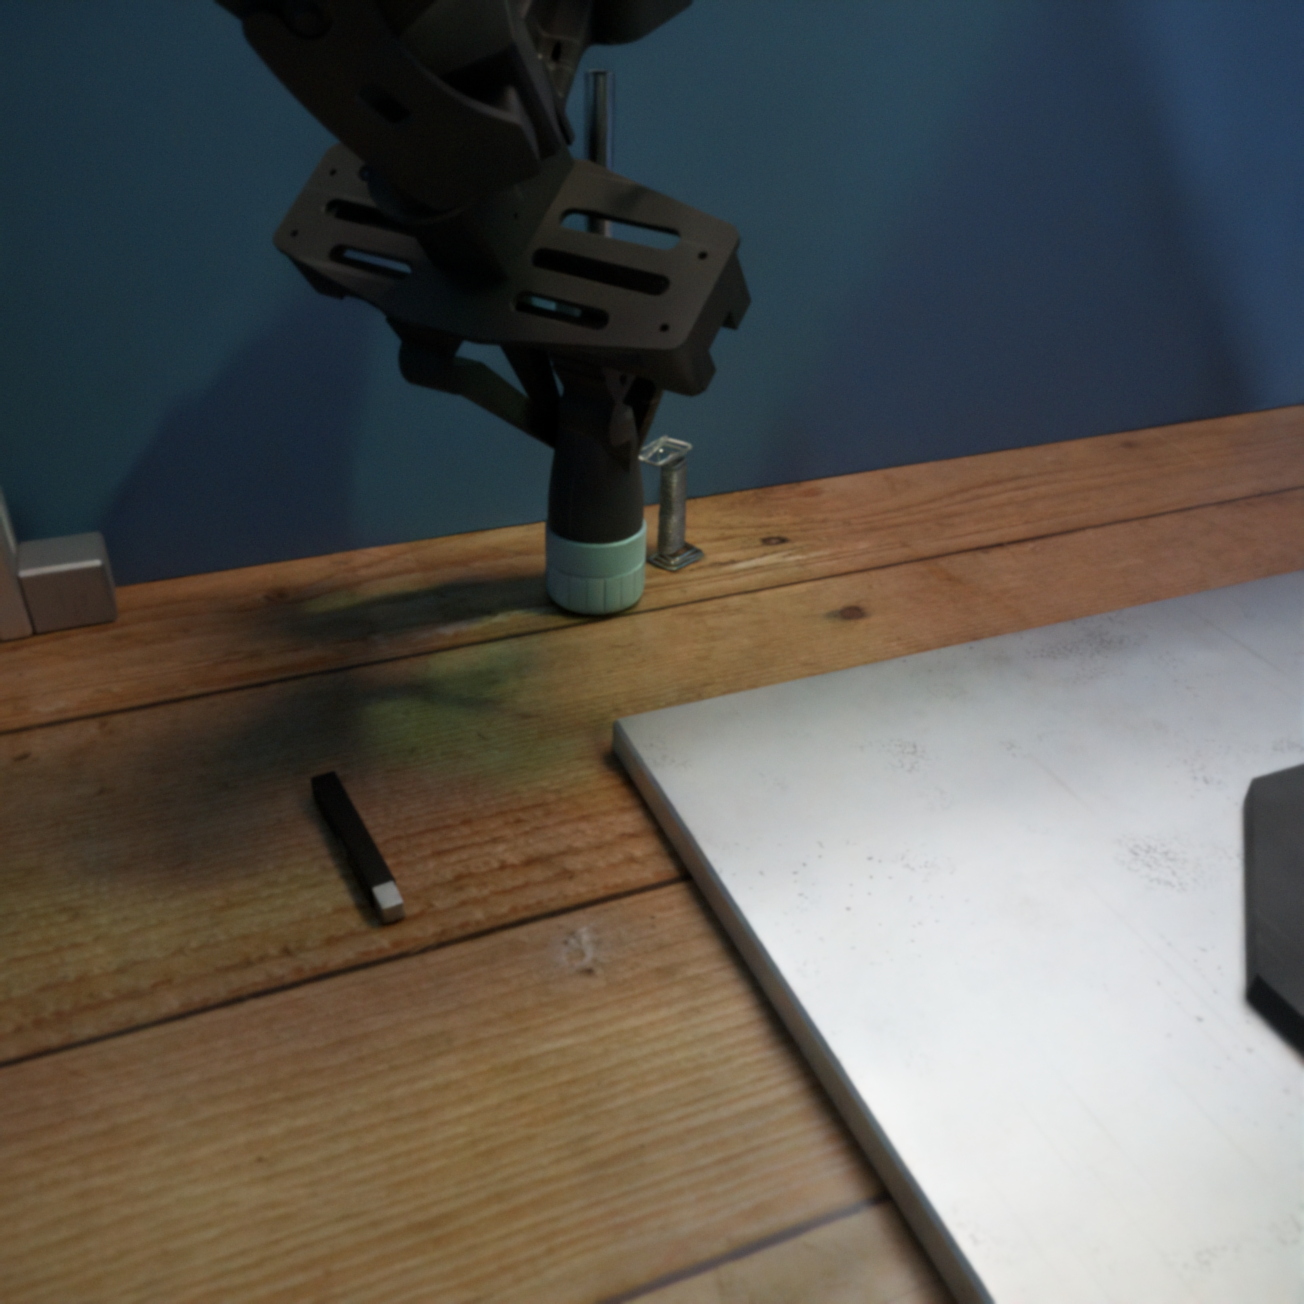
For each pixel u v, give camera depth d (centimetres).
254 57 40.3
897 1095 27.3
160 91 39.8
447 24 28.8
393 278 35.6
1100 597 49.9
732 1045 30.0
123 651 44.1
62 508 45.6
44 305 41.7
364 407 48.1
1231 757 38.5
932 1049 28.4
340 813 35.7
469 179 29.4
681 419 54.1
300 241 37.3
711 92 46.9
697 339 32.5
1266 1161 26.2
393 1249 25.3
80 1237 25.3
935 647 46.1
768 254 51.5
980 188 53.9
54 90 38.6
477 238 32.7
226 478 47.4
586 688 43.1
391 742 40.0
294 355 46.0
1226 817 36.0
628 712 41.9
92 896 33.6
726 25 45.8
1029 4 50.2
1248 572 52.1
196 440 46.2
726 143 48.2
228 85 40.5
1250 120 57.8
